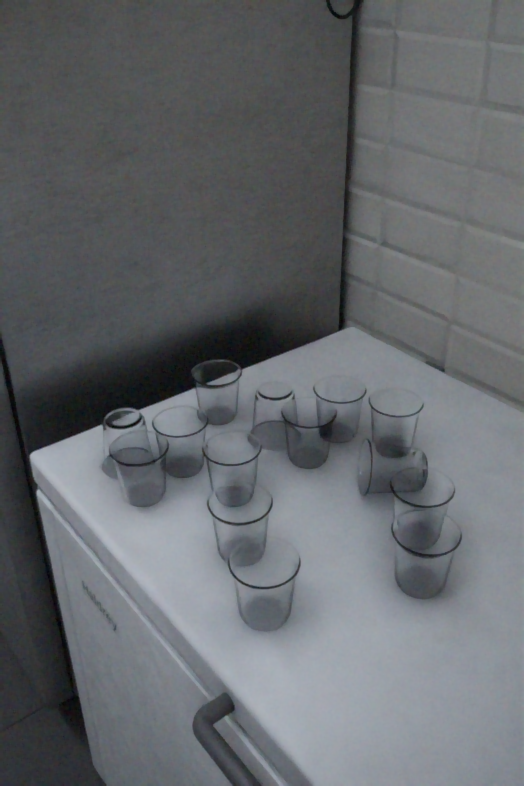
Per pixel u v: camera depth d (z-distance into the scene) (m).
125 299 1.319
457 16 1.242
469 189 1.335
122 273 1.294
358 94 1.468
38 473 1.176
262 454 1.180
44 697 1.615
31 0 1.031
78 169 1.170
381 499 1.085
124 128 1.190
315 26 1.334
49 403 1.309
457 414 1.269
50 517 1.206
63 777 1.639
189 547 1.006
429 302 1.498
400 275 1.537
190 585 0.948
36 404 1.294
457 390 1.333
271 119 1.356
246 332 1.530
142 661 1.060
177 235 1.332
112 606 1.090
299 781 0.759
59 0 1.054
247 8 1.238
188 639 0.885
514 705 0.799
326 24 1.347
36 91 1.084
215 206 1.357
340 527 1.036
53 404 1.315
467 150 1.312
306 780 0.744
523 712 0.791
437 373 1.384
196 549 1.003
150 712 1.113
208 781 0.999
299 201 1.476
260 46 1.282
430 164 1.385
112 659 1.188
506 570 0.964
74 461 1.170
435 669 0.838
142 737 1.199
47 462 1.168
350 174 1.557
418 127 1.379
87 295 1.270
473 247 1.369
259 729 0.798
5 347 1.216
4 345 1.214
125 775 1.388
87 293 1.268
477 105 1.267
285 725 0.782
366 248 1.590
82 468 1.155
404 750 0.757
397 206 1.483
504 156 1.258
